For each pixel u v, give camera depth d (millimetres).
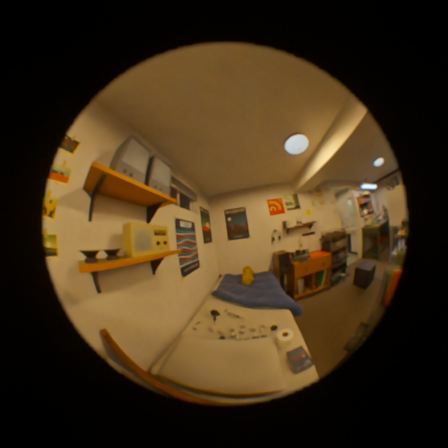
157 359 186
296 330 360
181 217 1034
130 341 153
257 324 551
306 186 1431
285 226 1559
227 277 1634
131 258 302
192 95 297
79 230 146
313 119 389
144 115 312
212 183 1569
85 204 179
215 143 789
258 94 309
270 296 843
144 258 336
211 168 1180
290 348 235
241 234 1866
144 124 383
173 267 769
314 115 344
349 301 490
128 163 295
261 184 1793
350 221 1886
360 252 1142
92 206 203
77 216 137
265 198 1834
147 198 479
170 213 863
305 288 1267
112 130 211
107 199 307
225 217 1957
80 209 153
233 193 1969
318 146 698
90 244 197
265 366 143
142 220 552
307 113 356
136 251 349
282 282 1388
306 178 1202
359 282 565
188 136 648
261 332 456
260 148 889
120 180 258
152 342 268
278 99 318
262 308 741
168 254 488
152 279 527
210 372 135
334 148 486
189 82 194
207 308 857
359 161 584
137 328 252
